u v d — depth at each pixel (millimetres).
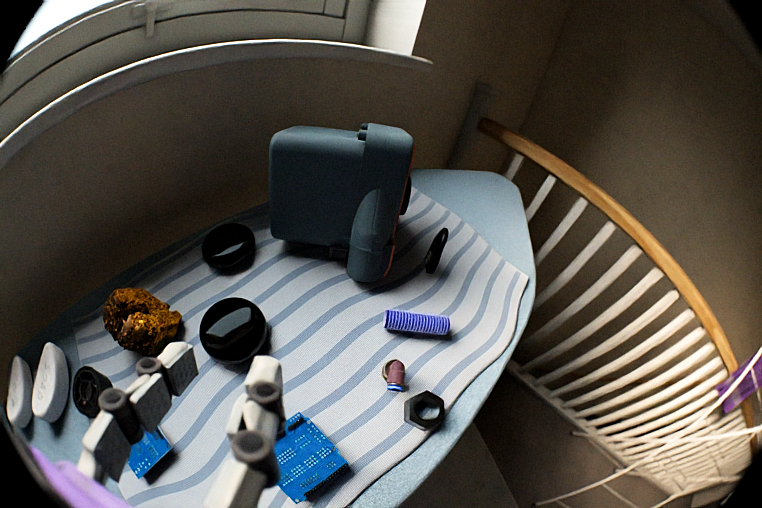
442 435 165
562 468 692
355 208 227
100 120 107
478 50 510
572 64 880
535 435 846
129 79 100
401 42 382
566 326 1644
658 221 877
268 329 200
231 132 264
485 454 289
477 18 409
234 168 304
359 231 226
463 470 267
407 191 254
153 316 140
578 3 599
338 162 205
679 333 850
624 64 644
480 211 427
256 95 255
